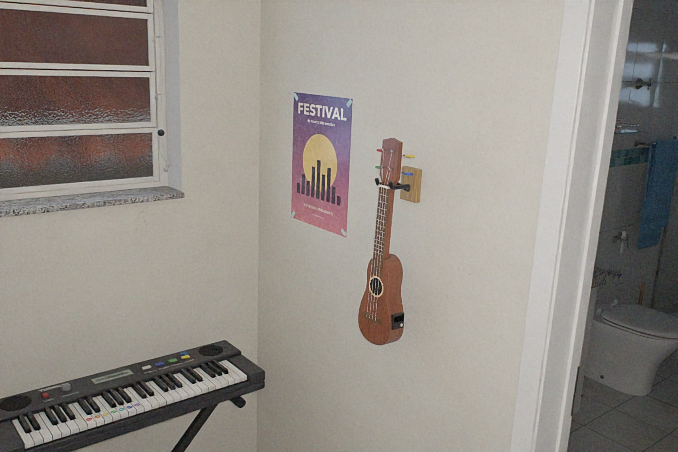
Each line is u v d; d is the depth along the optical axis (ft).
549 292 4.740
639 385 11.988
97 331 6.898
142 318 7.193
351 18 6.089
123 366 6.923
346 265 6.636
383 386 6.424
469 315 5.422
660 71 13.167
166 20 6.907
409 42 5.552
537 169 4.727
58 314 6.595
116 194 6.854
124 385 6.575
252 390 6.991
